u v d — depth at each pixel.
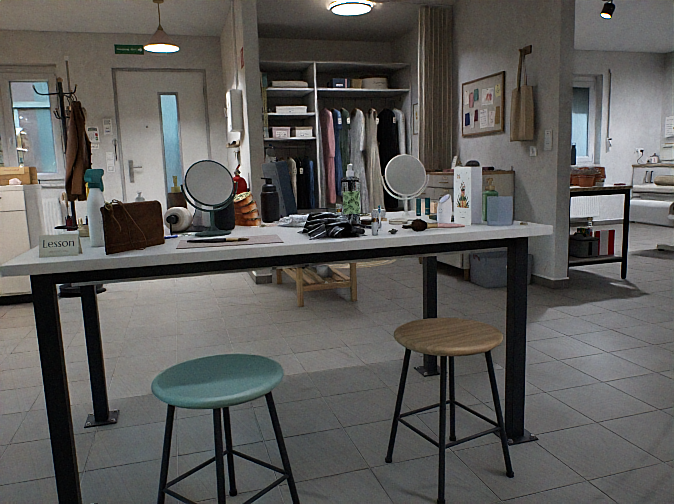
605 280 4.414
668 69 8.008
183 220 1.899
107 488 1.706
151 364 2.813
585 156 8.037
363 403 2.267
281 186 3.732
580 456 1.802
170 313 3.827
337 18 5.651
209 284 4.773
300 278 3.854
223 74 6.168
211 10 5.218
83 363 2.859
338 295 4.209
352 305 3.885
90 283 1.752
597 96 7.932
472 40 5.014
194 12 5.263
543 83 4.110
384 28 6.124
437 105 5.364
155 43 4.743
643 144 8.167
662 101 8.151
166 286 4.751
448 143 5.501
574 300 3.817
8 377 2.689
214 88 6.292
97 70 5.916
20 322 3.713
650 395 2.246
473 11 4.959
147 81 6.104
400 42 6.551
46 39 5.734
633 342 2.903
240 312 3.793
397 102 6.711
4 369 2.804
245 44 4.421
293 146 6.318
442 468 1.567
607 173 8.049
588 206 7.872
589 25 6.262
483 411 2.156
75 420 2.191
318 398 2.331
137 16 5.325
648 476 1.673
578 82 7.814
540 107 4.166
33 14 5.126
